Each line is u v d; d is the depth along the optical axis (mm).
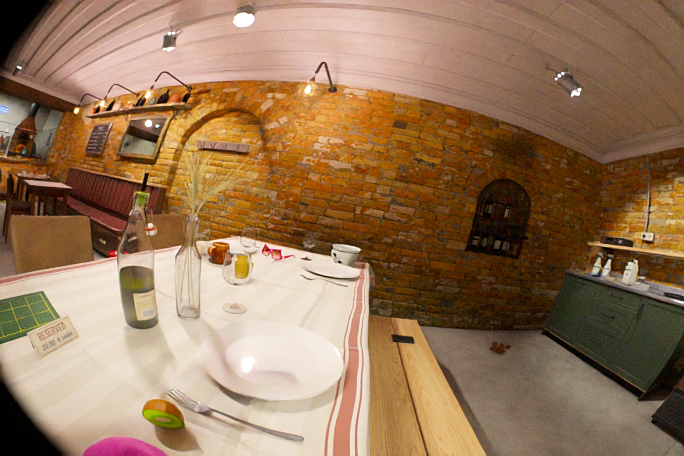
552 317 1971
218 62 1653
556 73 1123
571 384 1010
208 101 1922
